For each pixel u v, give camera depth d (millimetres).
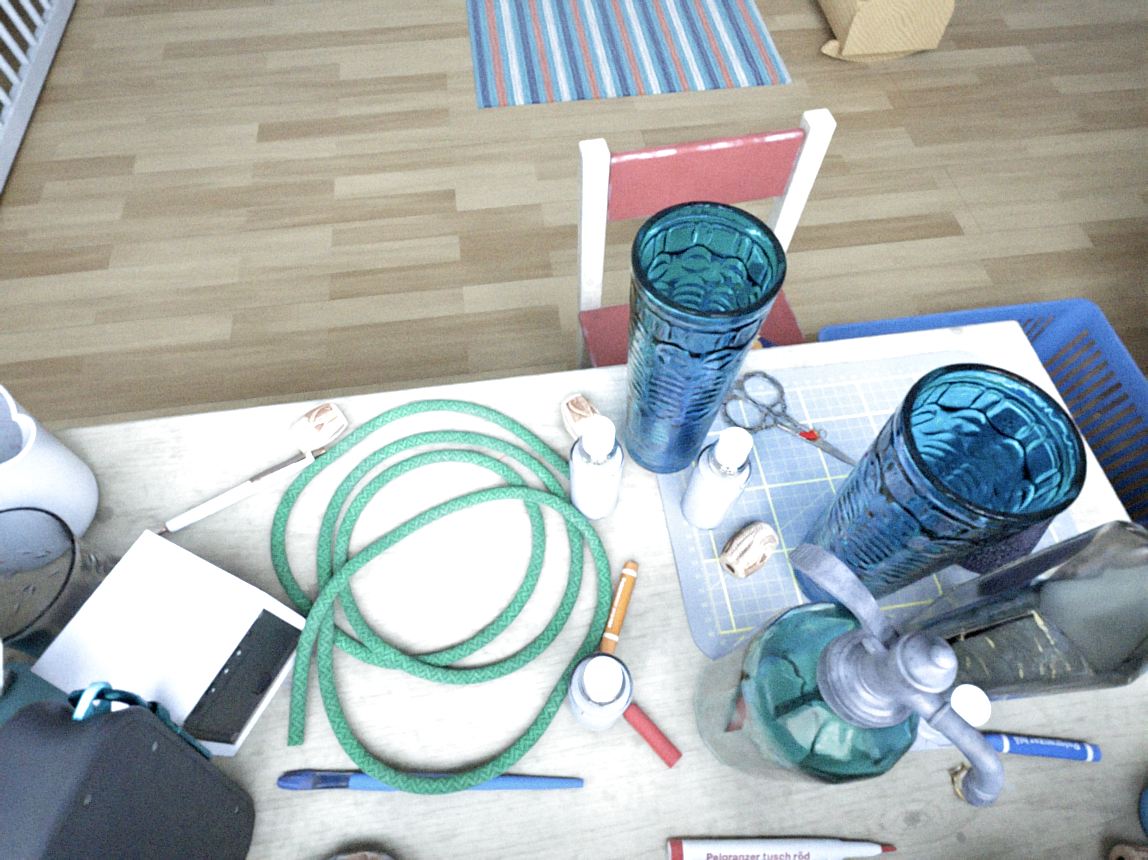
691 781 410
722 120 1506
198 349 1185
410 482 503
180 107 1501
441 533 484
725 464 409
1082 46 1665
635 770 413
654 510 496
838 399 542
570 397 511
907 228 1353
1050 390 552
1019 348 572
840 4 1538
